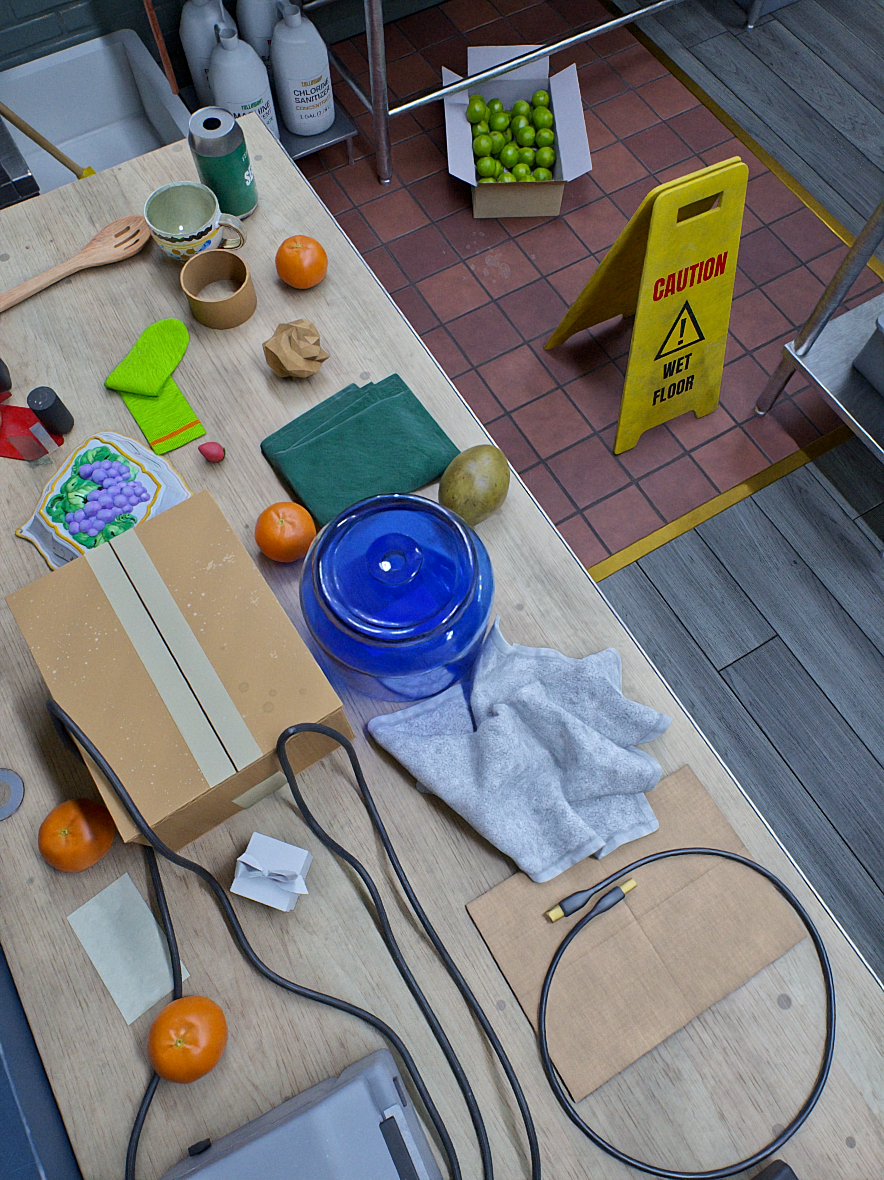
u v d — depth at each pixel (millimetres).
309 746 721
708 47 2534
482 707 778
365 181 2307
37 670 821
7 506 893
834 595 1828
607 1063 688
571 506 1911
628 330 2111
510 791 752
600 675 764
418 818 768
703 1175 656
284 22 2002
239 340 981
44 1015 703
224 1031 672
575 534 1883
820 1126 675
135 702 677
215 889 719
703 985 711
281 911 736
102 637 699
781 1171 637
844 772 1677
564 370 2061
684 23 2577
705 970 715
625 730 762
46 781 779
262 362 968
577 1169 662
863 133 2392
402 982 714
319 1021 702
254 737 667
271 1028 700
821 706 1730
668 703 812
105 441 885
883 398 1739
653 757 791
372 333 986
